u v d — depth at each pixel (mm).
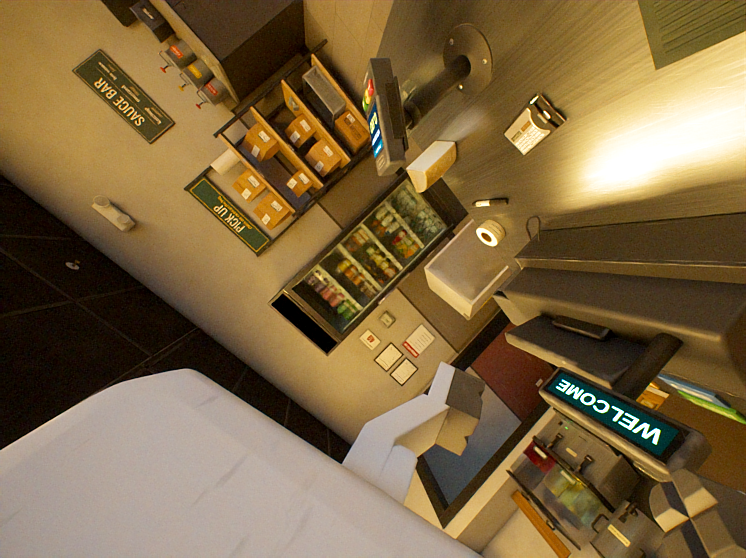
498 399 3725
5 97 2102
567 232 600
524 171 585
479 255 2004
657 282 402
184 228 2519
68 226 2302
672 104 334
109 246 2392
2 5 2033
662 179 402
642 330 391
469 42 459
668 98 333
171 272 2538
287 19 2134
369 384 3203
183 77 2369
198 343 2454
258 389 2633
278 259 2764
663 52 306
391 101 429
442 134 694
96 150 2283
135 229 2424
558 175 529
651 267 404
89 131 2256
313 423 2950
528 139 507
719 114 311
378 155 483
